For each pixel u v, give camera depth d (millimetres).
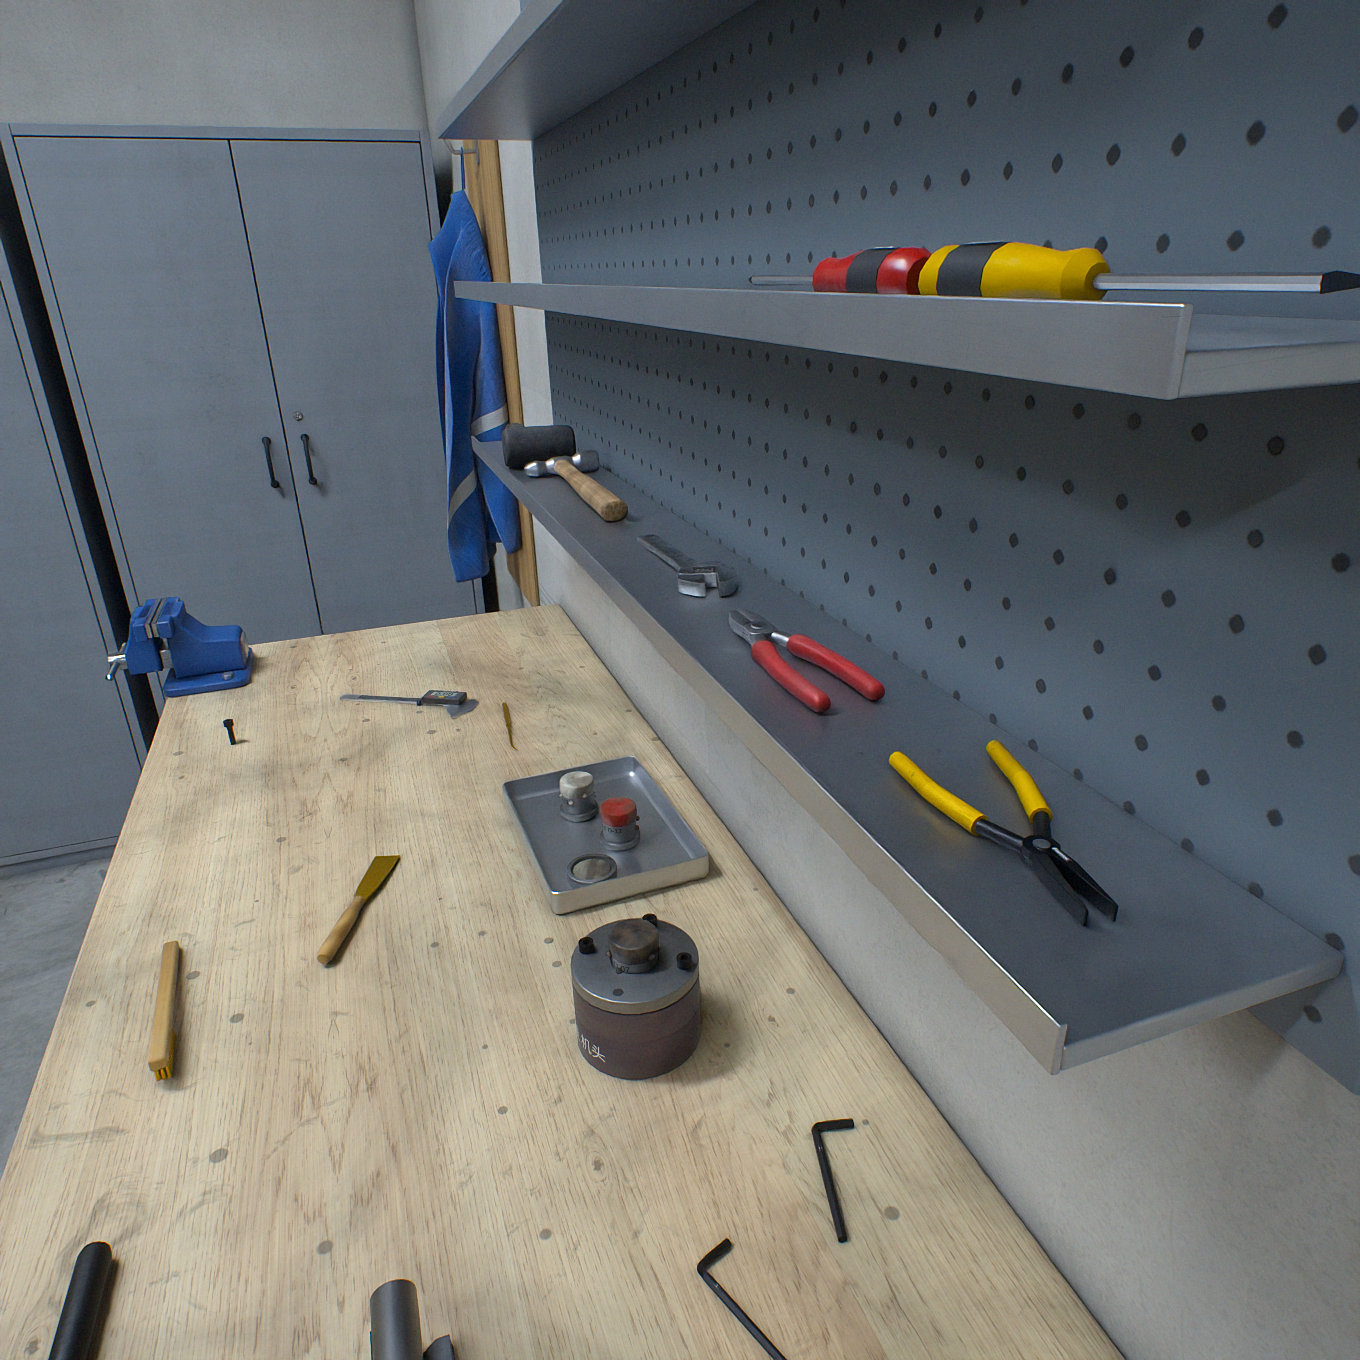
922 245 581
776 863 1023
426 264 2392
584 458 1324
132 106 2433
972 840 471
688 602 815
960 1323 608
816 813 509
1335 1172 428
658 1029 780
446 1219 684
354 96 2585
